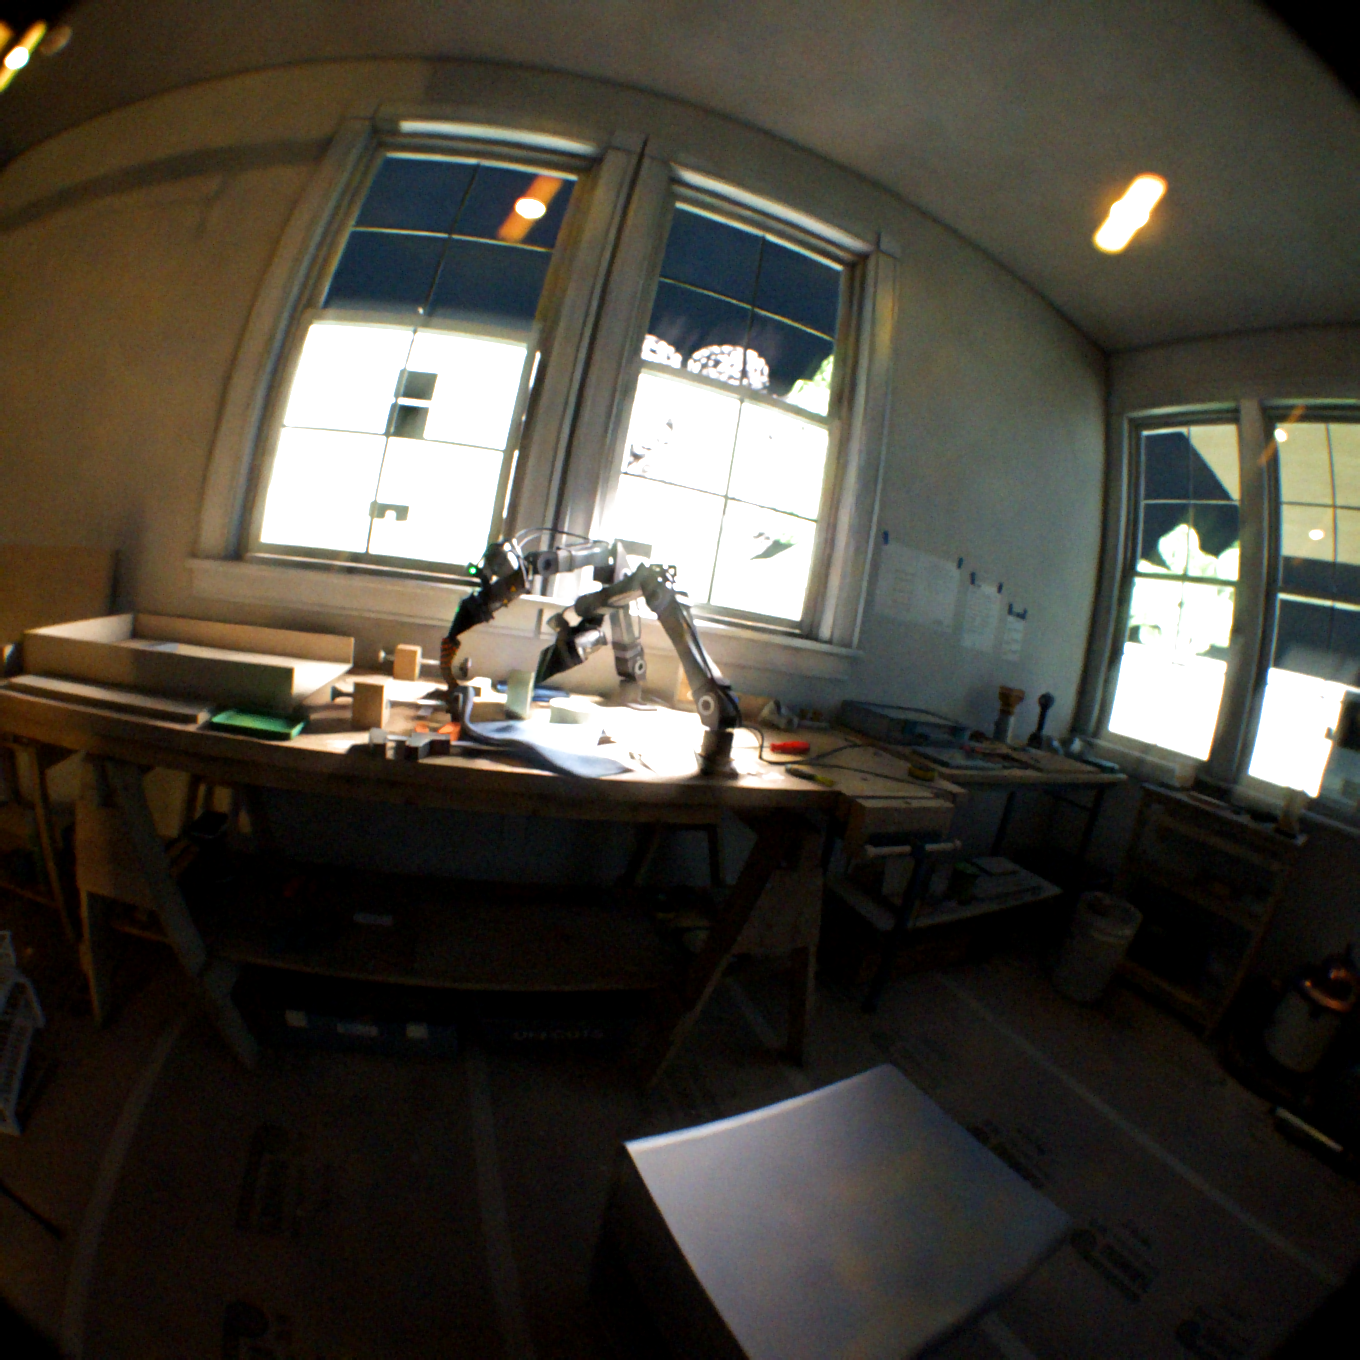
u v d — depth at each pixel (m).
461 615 1.199
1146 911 1.833
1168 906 1.806
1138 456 2.224
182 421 1.148
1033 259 1.757
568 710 1.183
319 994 1.027
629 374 1.634
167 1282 0.245
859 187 1.634
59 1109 0.416
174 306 1.031
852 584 1.904
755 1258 0.339
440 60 1.050
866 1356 0.210
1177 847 1.834
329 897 1.234
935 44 0.788
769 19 0.868
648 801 1.033
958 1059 1.343
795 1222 0.385
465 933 1.232
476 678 1.459
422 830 1.620
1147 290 1.535
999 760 1.711
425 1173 0.790
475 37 0.960
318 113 0.981
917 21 0.712
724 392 1.743
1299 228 0.533
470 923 1.279
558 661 1.309
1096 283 1.697
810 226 1.655
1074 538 2.294
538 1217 0.755
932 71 0.920
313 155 1.042
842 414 1.891
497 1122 0.989
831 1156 0.478
